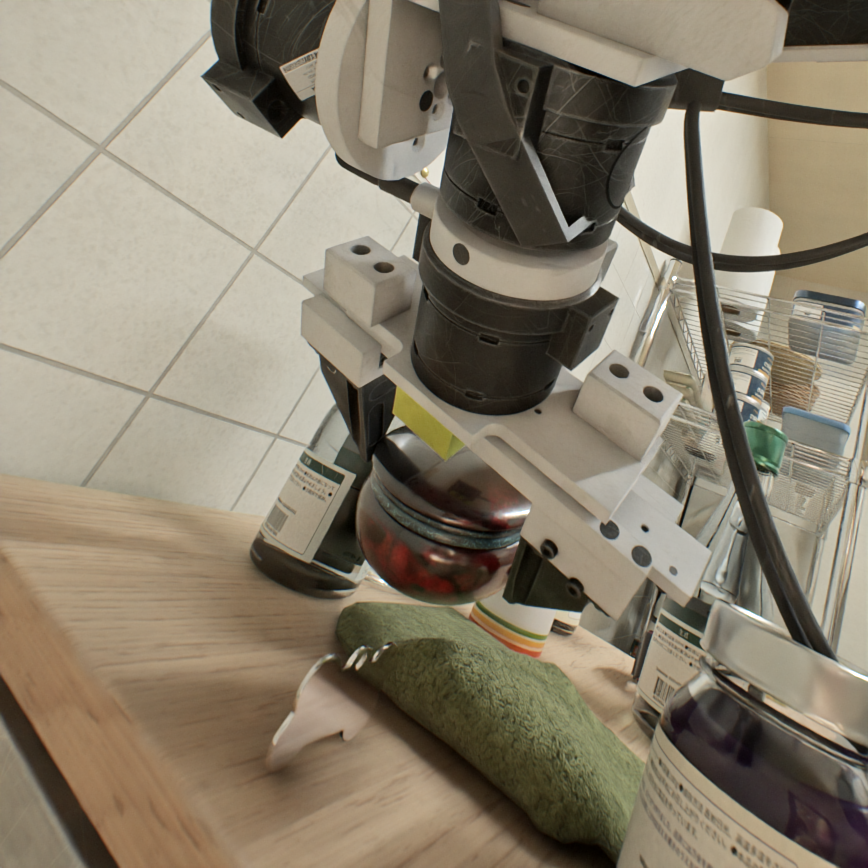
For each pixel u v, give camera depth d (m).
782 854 0.125
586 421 0.191
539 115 0.126
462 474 0.241
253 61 0.164
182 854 0.122
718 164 1.348
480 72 0.118
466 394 0.178
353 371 0.227
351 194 0.405
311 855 0.128
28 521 0.219
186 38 0.292
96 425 0.290
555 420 0.188
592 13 0.124
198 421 0.337
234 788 0.136
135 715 0.145
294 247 0.372
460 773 0.188
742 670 0.151
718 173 1.365
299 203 0.369
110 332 0.288
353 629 0.240
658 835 0.140
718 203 1.427
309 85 0.157
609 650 0.468
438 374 0.178
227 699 0.169
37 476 0.272
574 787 0.176
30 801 0.144
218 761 0.143
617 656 0.460
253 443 0.374
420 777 0.175
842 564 0.754
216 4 0.158
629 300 0.975
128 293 0.291
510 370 0.172
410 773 0.175
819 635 0.150
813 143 1.818
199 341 0.329
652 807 0.146
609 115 0.128
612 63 0.117
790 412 0.917
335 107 0.145
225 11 0.157
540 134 0.131
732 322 1.177
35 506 0.235
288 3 0.152
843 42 0.200
